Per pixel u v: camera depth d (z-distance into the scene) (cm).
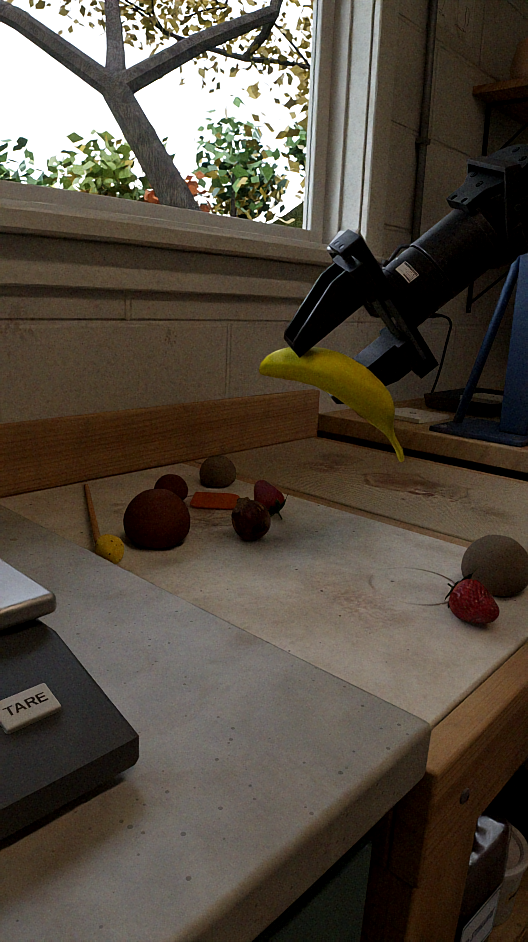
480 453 106.2
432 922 41.8
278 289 111.2
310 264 116.3
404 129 131.1
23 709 27.1
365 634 50.2
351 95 122.3
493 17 148.6
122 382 93.2
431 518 79.0
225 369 107.8
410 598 56.8
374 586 59.0
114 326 90.3
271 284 109.7
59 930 21.0
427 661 46.6
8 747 25.7
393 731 32.4
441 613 54.2
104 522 72.9
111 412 91.2
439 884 41.0
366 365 56.0
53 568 50.3
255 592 56.9
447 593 58.1
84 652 38.6
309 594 56.9
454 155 147.5
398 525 76.6
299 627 51.0
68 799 25.7
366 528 74.5
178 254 94.1
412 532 73.8
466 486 94.1
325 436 129.4
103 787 27.8
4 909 21.6
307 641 48.9
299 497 86.2
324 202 129.8
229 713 33.4
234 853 24.6
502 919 92.7
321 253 112.9
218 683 36.0
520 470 101.9
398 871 38.3
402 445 116.2
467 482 96.4
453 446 109.3
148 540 64.2
